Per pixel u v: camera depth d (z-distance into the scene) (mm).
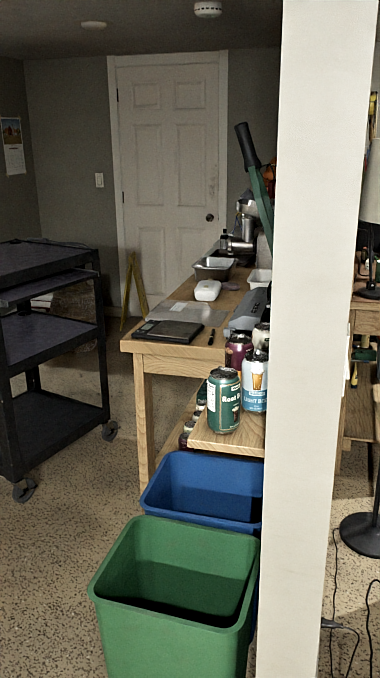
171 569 1647
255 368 1122
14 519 2410
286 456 959
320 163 780
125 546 1557
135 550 1627
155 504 1805
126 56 4224
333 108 752
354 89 737
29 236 4773
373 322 2380
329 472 947
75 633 1858
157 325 1984
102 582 1425
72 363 4027
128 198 4628
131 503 2504
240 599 1603
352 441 2978
